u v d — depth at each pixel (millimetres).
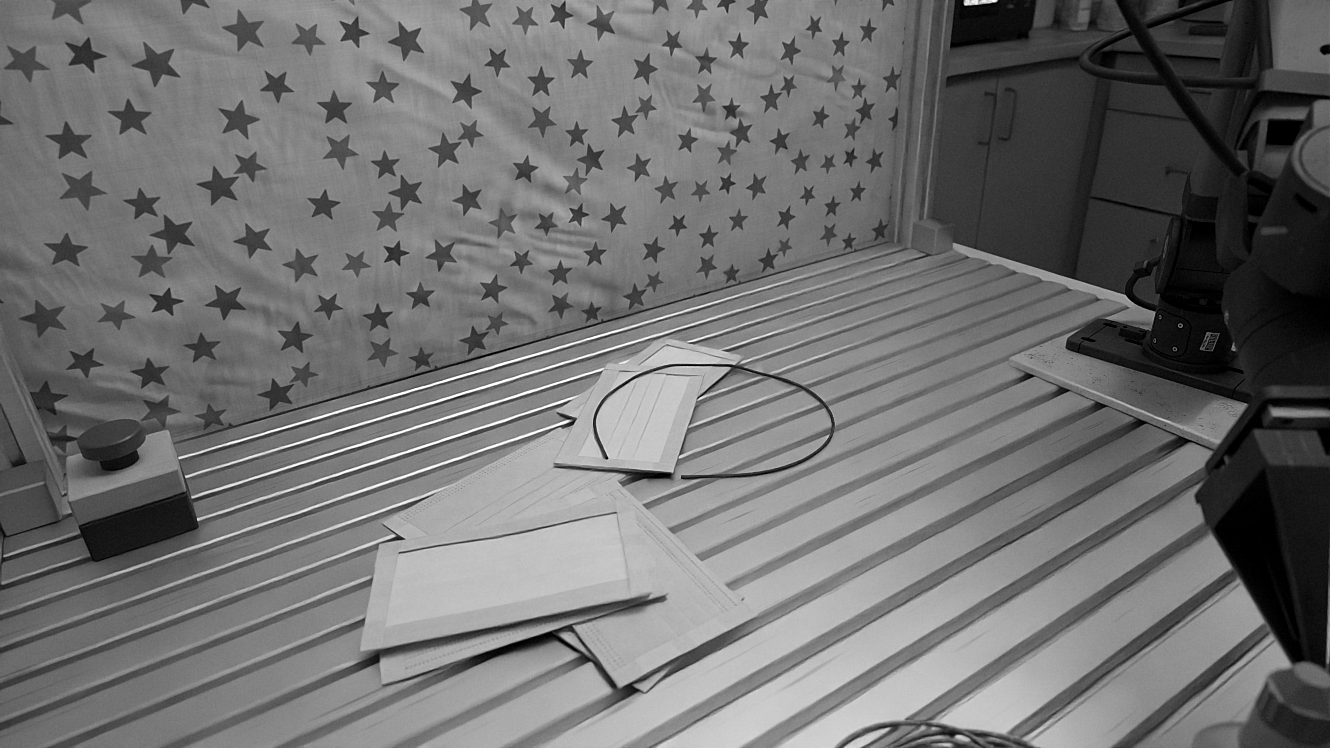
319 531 623
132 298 689
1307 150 382
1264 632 510
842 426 738
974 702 463
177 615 550
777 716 460
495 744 450
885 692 471
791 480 669
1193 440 683
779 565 582
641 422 734
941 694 469
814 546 596
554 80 817
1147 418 711
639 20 842
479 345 876
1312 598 362
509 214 841
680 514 625
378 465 708
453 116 776
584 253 904
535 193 848
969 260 1079
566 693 479
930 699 466
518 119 811
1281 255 401
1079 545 579
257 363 761
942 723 445
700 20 879
